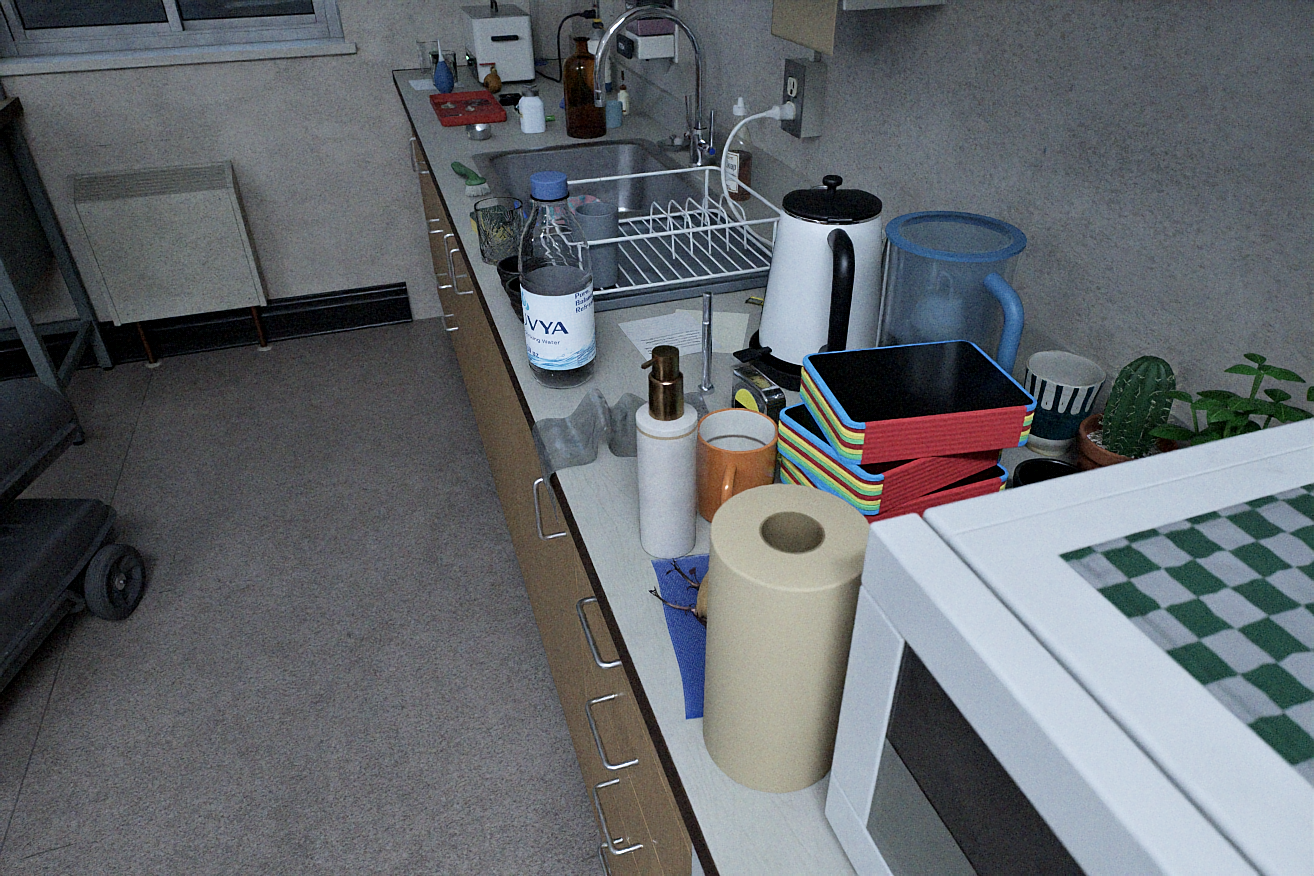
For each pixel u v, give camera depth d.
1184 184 0.849
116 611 1.979
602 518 0.884
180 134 2.788
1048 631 0.383
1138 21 0.864
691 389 1.101
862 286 1.038
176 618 2.028
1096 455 0.851
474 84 2.679
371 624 2.005
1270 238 0.777
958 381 0.780
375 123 2.954
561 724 1.766
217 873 1.510
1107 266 0.958
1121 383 0.833
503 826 1.579
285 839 1.562
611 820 1.277
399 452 2.597
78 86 2.637
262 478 2.493
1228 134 0.796
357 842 1.556
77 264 2.889
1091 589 0.405
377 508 2.370
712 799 0.616
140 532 2.294
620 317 1.279
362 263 3.186
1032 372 0.927
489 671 1.884
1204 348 0.861
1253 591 0.401
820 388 0.779
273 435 2.683
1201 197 0.834
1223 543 0.430
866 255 1.023
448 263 1.900
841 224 0.995
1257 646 0.373
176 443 2.651
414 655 1.925
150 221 2.788
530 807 1.610
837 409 0.742
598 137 2.136
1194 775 0.322
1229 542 0.430
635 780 1.004
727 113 1.867
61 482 2.487
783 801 0.615
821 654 0.541
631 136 2.141
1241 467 0.485
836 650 0.546
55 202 2.776
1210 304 0.846
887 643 0.456
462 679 1.866
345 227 3.101
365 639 1.966
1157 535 0.435
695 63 1.803
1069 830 0.340
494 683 1.856
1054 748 0.339
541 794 1.632
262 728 1.765
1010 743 0.367
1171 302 0.888
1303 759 0.326
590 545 0.849
